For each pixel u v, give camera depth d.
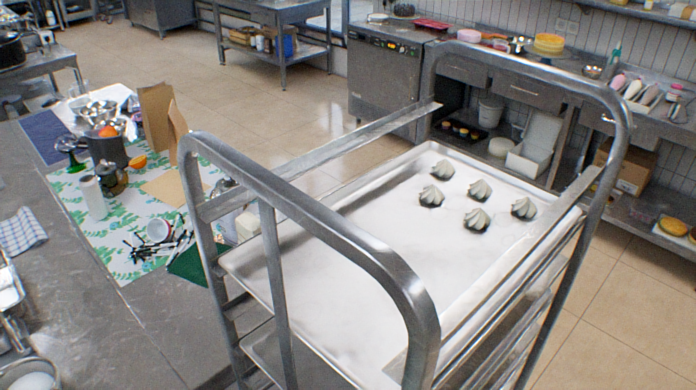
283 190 0.477
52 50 3.342
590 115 2.460
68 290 1.291
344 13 4.842
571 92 2.479
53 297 1.265
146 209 1.623
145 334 1.173
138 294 1.289
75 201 1.662
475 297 0.565
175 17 6.424
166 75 5.147
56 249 1.439
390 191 0.948
